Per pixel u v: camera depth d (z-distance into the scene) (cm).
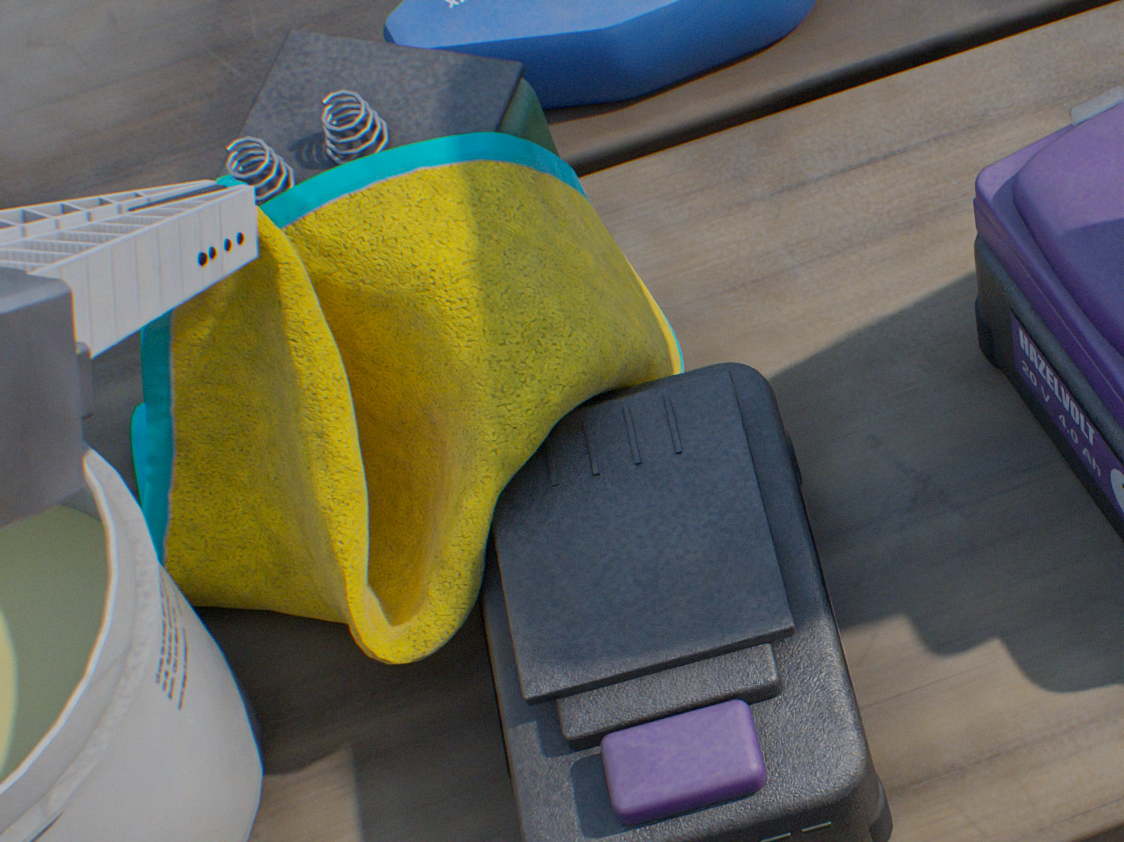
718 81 62.6
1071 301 49.5
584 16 59.6
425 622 49.1
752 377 51.7
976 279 58.5
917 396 56.9
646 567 48.0
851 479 55.8
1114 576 53.9
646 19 59.8
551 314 48.9
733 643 47.0
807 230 59.7
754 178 60.7
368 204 47.7
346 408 47.9
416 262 47.5
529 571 48.1
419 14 60.0
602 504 48.8
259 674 54.3
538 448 49.7
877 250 59.2
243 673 54.3
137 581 45.3
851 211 59.9
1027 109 61.2
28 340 32.2
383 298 48.1
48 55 65.0
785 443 51.1
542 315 48.7
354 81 50.4
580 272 50.7
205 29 65.0
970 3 63.4
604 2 59.8
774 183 60.6
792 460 51.3
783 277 59.0
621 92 61.7
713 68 62.9
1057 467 55.5
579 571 48.0
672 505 48.7
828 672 47.8
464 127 49.5
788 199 60.3
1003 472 55.6
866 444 56.3
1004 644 53.2
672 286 59.1
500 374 47.9
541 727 47.6
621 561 48.1
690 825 46.3
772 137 61.4
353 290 48.2
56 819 43.7
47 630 48.4
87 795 44.2
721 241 59.8
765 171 60.8
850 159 60.8
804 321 58.3
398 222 47.6
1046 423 54.9
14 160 63.1
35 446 32.7
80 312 37.9
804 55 62.8
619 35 59.8
